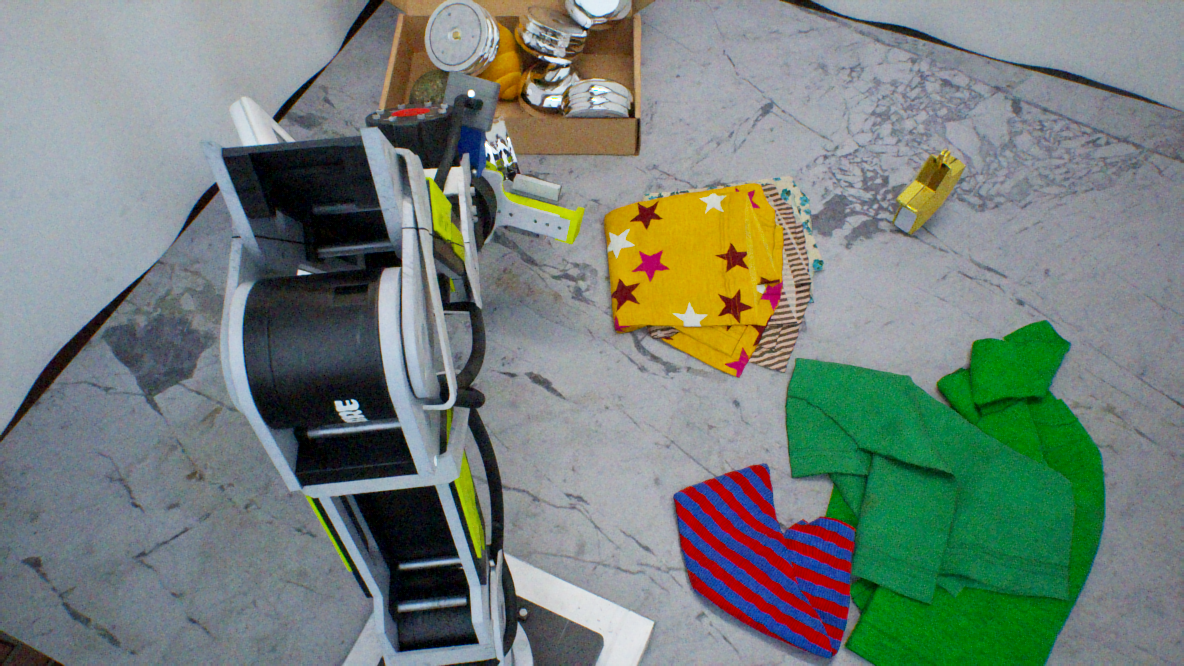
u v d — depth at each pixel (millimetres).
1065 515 679
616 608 670
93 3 713
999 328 814
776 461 750
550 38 903
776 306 812
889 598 677
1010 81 978
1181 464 744
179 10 784
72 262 785
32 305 768
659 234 842
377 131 304
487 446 453
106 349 815
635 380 791
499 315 829
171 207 864
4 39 645
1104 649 668
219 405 784
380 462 350
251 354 304
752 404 778
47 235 751
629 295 815
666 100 970
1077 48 957
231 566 709
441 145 588
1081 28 937
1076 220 878
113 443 766
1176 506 725
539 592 677
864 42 1013
